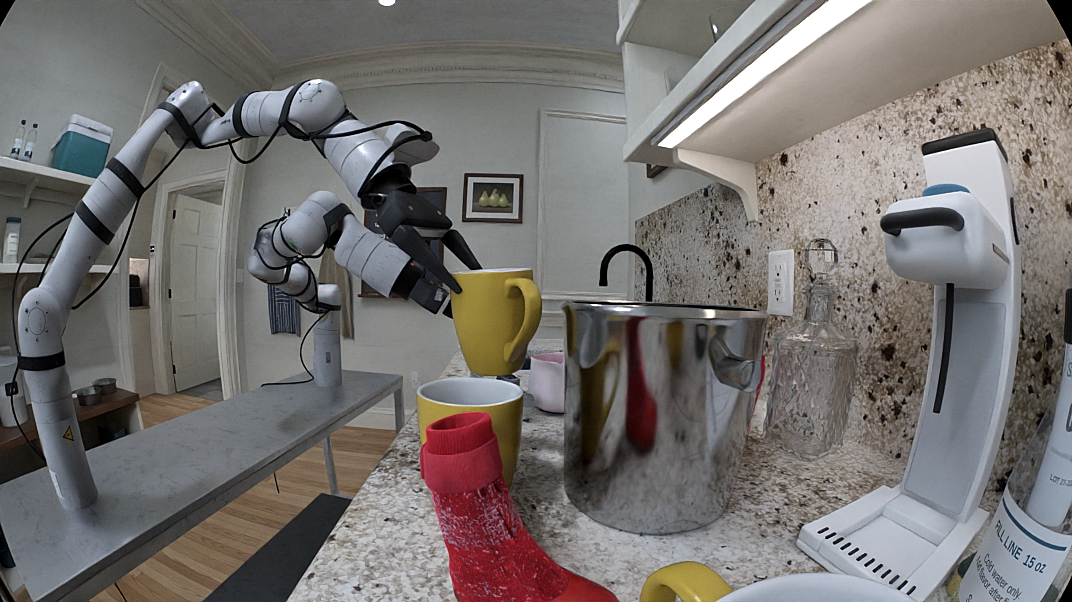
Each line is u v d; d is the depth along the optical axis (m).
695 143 0.576
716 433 0.242
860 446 0.347
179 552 0.837
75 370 0.832
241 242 2.483
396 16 1.925
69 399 0.221
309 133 0.403
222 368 2.341
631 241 1.456
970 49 0.097
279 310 2.538
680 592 0.090
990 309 0.124
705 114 0.435
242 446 0.578
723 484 0.255
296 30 1.821
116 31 0.614
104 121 0.830
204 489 0.397
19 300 0.432
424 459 0.174
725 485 0.257
